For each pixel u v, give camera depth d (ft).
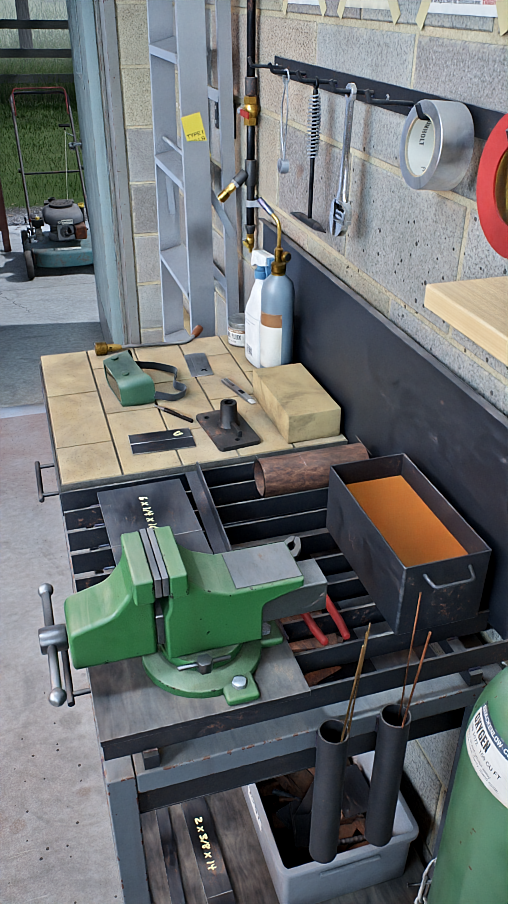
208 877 4.905
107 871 5.533
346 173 4.311
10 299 15.494
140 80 9.199
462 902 2.780
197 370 6.001
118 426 5.258
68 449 4.992
